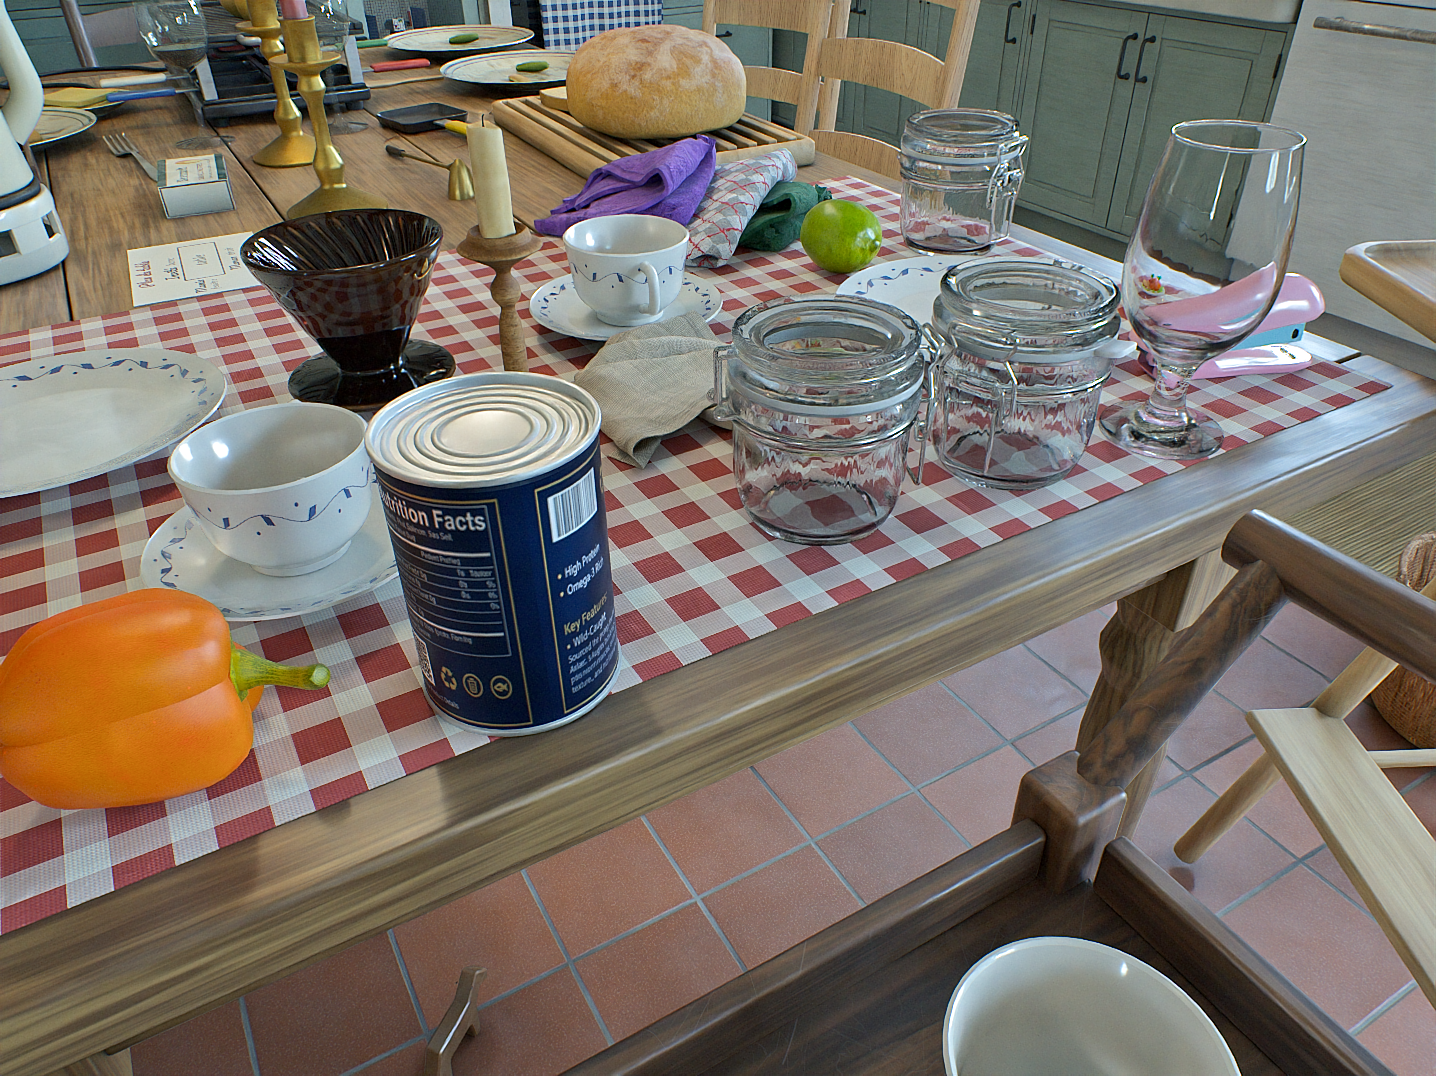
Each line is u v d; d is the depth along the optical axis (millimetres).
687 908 1212
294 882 355
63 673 341
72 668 341
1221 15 2360
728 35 3691
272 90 1309
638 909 1212
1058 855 417
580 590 389
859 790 1356
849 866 1257
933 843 1284
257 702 411
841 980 386
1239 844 1275
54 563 513
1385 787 958
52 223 873
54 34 2902
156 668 348
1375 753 1116
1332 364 677
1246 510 559
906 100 3398
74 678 340
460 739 408
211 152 1193
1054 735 1433
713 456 590
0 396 645
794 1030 381
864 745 1423
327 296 574
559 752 403
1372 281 744
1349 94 2192
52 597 490
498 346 723
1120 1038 350
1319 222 2327
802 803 1340
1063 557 505
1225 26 2395
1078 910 421
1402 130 2124
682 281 729
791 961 371
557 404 394
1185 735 1428
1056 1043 359
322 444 516
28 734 340
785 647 453
